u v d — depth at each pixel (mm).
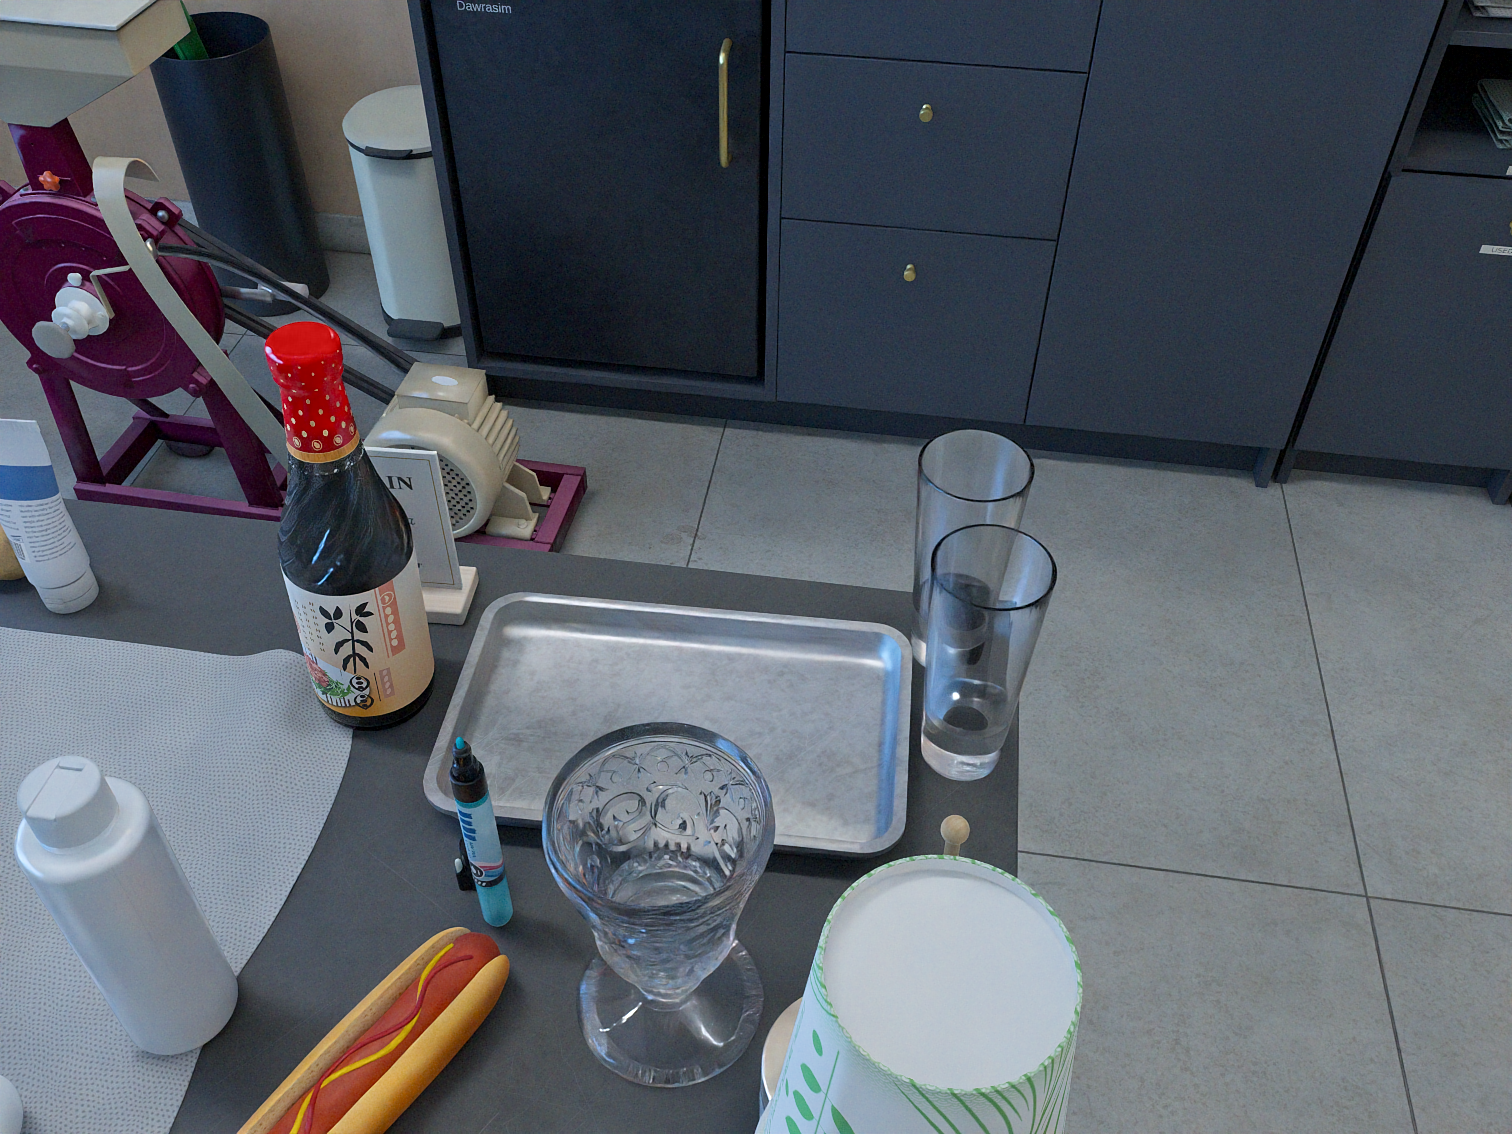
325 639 687
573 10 1760
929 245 1913
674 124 1848
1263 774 1728
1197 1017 1484
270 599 817
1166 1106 1412
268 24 2345
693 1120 588
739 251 1969
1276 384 1984
